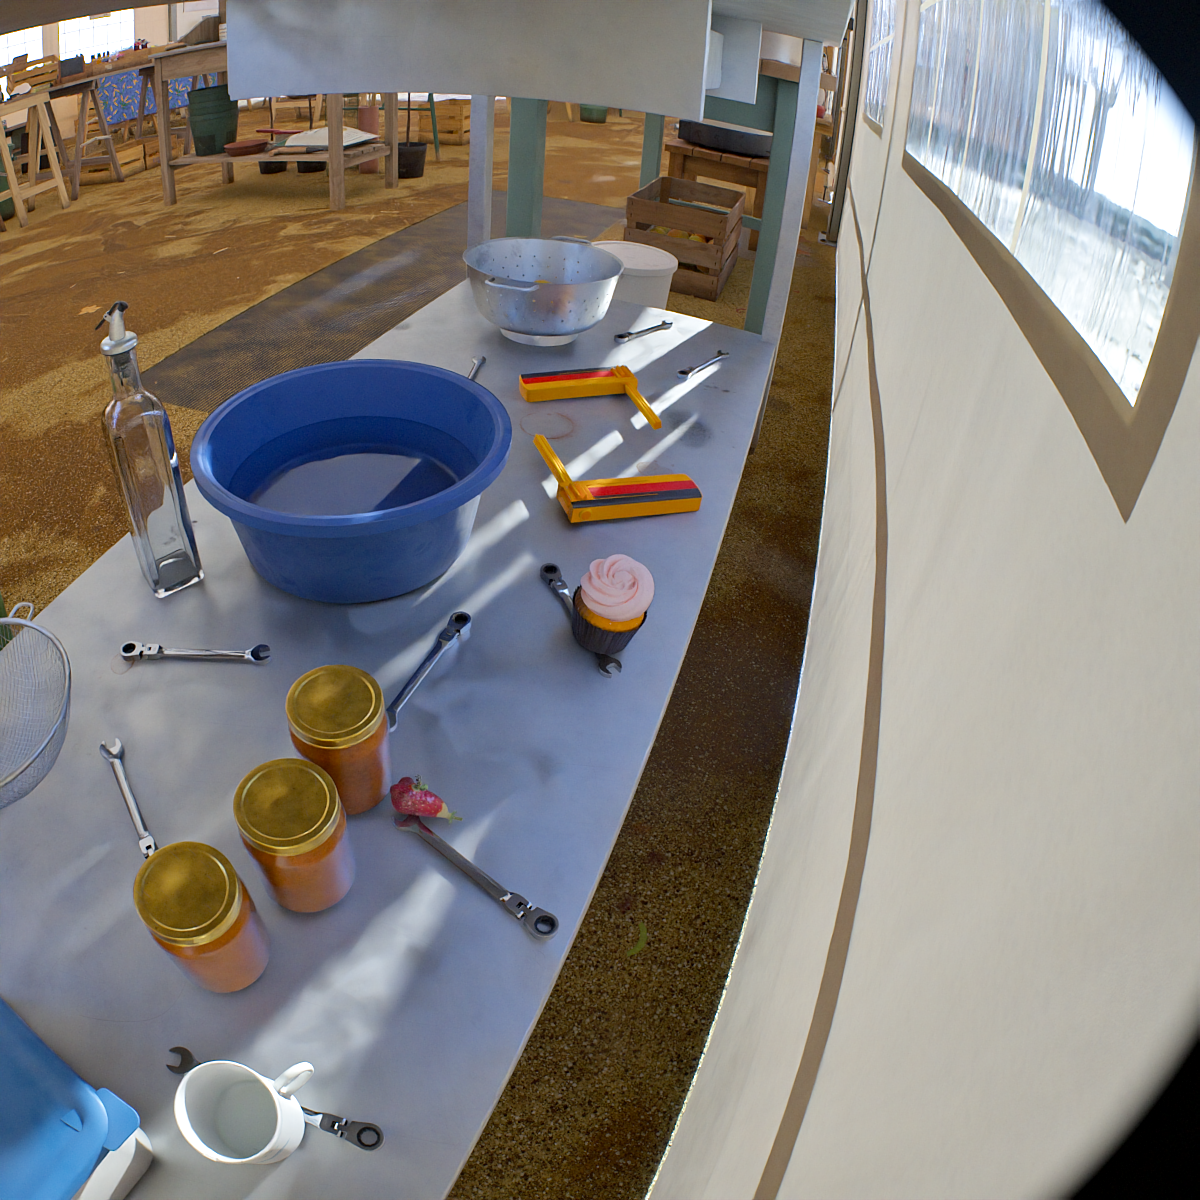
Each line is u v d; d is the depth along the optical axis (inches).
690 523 33.63
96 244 105.75
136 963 17.81
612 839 21.82
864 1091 9.99
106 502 50.11
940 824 12.65
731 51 33.67
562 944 19.24
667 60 20.51
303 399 33.64
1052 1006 5.82
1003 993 7.19
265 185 130.70
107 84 201.86
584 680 26.57
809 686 36.59
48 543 46.54
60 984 16.85
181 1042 16.24
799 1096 12.91
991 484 15.04
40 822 20.84
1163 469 6.93
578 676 26.70
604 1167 21.17
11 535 47.16
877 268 47.80
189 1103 13.44
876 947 13.32
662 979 27.15
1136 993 4.30
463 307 52.20
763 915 26.64
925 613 18.66
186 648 27.03
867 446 38.25
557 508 34.10
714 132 94.79
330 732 19.77
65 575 44.13
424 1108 15.56
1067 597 9.71
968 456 17.54
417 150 126.85
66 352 71.10
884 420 34.19
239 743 23.97
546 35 21.46
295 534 24.99
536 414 40.48
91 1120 10.91
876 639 23.93
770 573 46.14
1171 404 6.68
